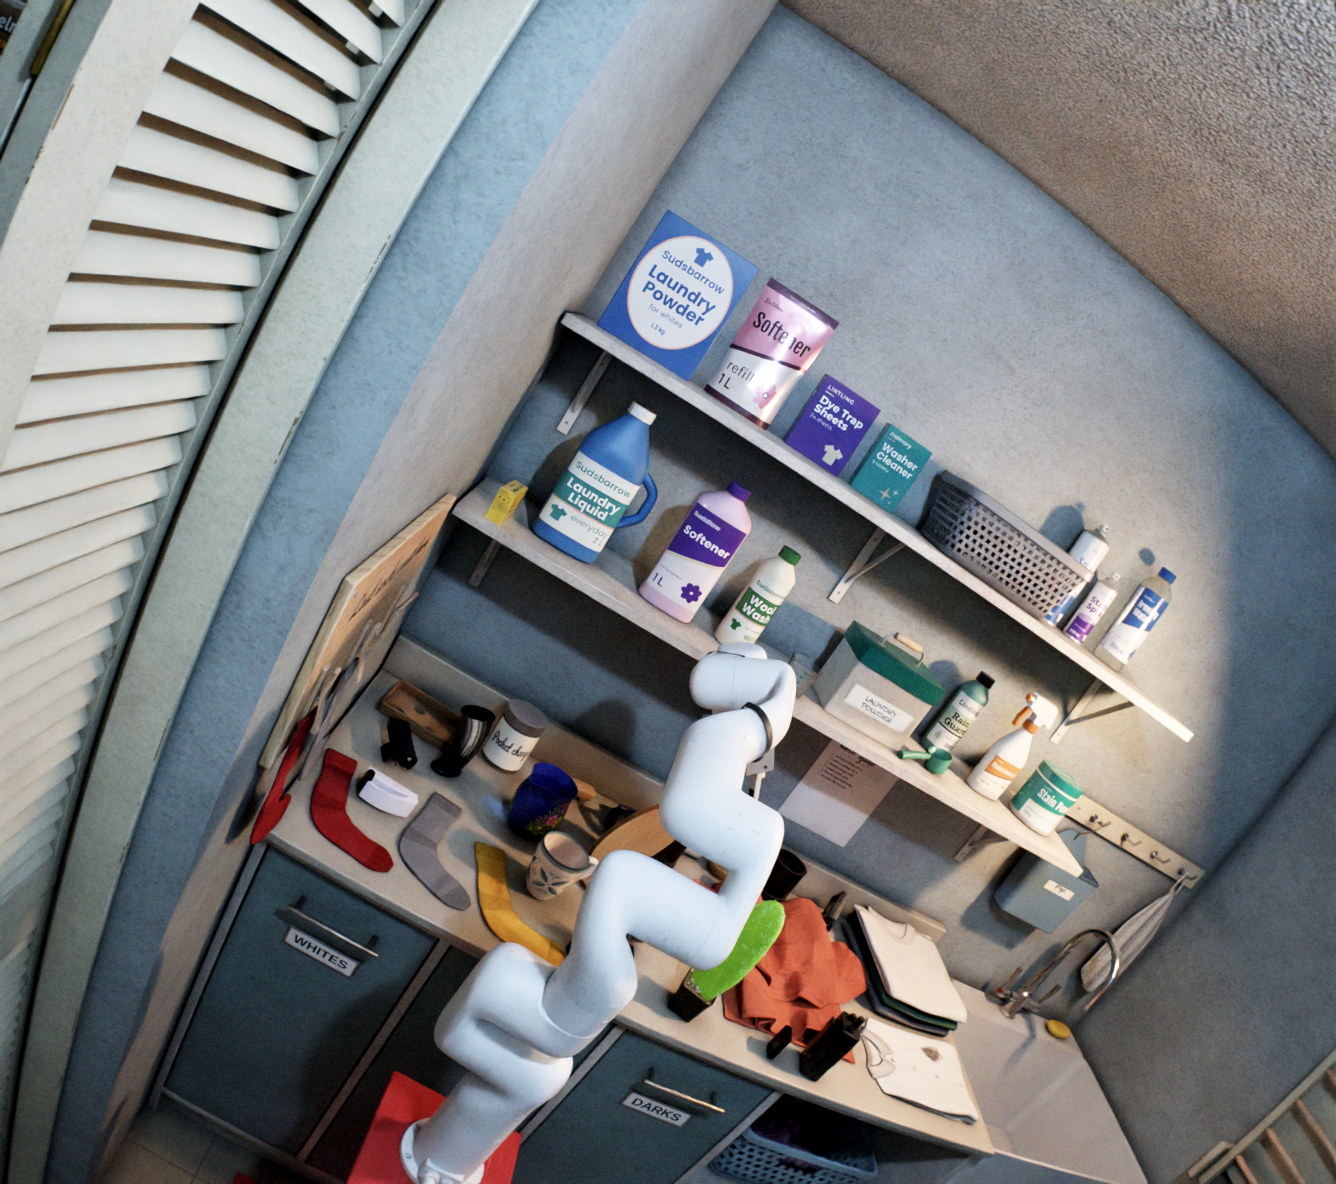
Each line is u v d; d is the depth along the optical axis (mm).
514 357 1124
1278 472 1655
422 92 595
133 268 460
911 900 1938
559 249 949
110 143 371
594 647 1758
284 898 1223
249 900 1226
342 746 1439
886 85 1458
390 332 659
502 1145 1097
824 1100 1310
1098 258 1541
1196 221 1187
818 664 1769
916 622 1745
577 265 1166
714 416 1363
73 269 406
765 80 1458
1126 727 1819
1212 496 1671
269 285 636
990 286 1560
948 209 1521
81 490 556
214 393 651
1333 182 824
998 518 1649
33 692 615
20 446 449
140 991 855
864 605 1735
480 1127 935
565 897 1437
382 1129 1012
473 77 592
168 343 558
